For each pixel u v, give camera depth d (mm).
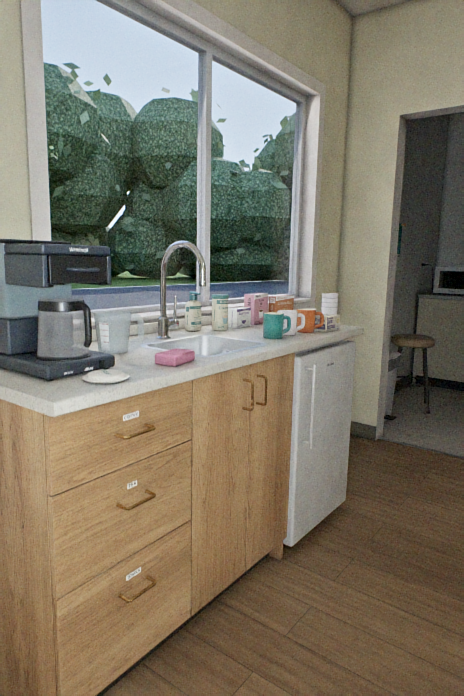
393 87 3025
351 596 1811
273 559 2025
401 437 3465
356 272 3318
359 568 1977
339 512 2414
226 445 1586
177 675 1453
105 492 1204
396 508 2465
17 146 1509
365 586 1868
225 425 1568
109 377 1192
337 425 2254
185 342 1882
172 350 1456
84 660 1216
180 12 1962
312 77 2801
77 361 1251
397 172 3113
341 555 2062
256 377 1678
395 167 3079
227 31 2189
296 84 2740
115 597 1274
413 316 4837
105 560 1231
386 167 3112
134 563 1315
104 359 1308
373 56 3072
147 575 1361
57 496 1094
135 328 1923
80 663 1207
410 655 1545
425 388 4280
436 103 2894
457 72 2808
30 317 1326
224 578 1671
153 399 1297
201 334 1984
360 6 2980
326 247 3204
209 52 2239
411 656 1541
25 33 1480
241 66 2429
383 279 3214
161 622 1434
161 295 1833
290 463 1986
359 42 3112
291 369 1863
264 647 1565
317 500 2180
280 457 1878
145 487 1313
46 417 1054
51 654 1169
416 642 1598
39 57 1523
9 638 1292
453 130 4966
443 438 3462
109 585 1252
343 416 2296
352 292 3353
